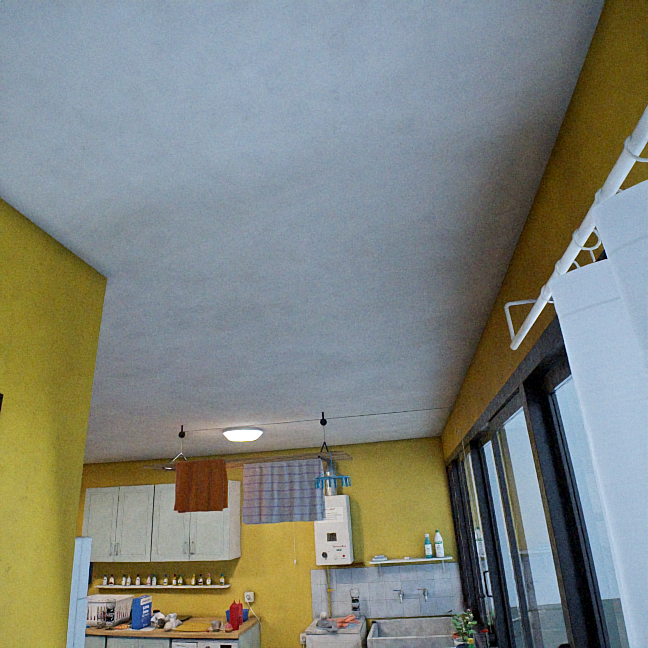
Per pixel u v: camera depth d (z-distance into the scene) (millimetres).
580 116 689
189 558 4136
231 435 3326
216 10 553
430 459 4368
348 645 3521
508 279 1259
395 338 1730
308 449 4627
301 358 1887
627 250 347
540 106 725
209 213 945
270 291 1300
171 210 927
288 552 4295
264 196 906
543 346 1028
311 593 4123
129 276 1168
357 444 4553
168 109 692
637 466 402
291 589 4167
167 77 638
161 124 718
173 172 824
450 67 651
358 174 862
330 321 1534
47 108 668
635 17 501
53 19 542
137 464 4910
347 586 4083
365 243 1092
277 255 1119
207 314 1421
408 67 649
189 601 4288
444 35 603
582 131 691
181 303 1336
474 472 2405
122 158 781
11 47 570
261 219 977
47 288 949
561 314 490
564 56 638
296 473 2903
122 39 578
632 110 545
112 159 781
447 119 745
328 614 4024
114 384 2091
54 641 823
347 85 673
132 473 4882
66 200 872
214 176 842
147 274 1165
